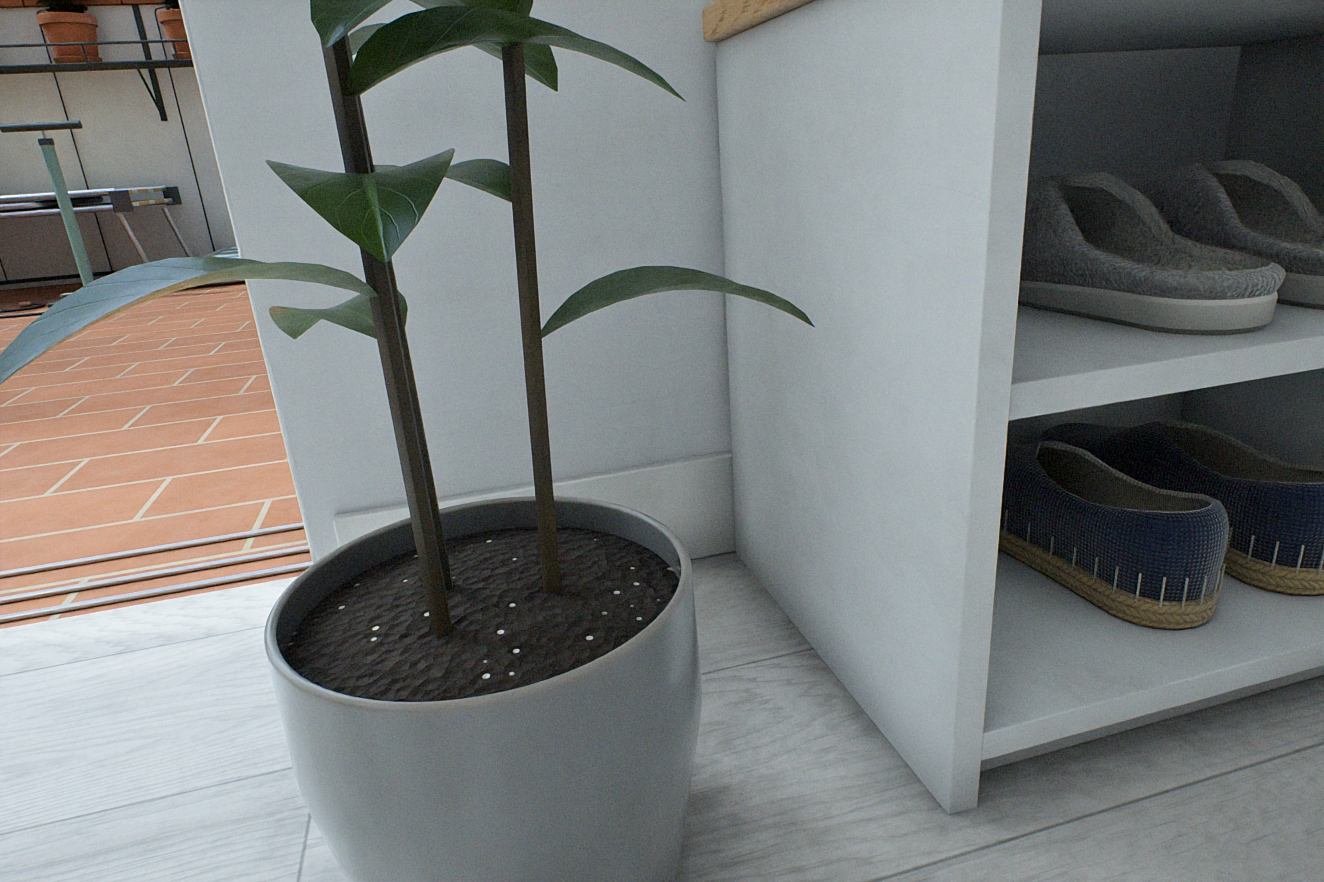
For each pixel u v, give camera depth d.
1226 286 0.424
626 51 0.596
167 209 3.374
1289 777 0.448
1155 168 0.750
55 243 3.305
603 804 0.315
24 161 3.193
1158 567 0.492
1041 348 0.434
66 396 1.485
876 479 0.459
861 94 0.413
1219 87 0.742
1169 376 0.401
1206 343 0.422
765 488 0.637
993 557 0.390
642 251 0.645
